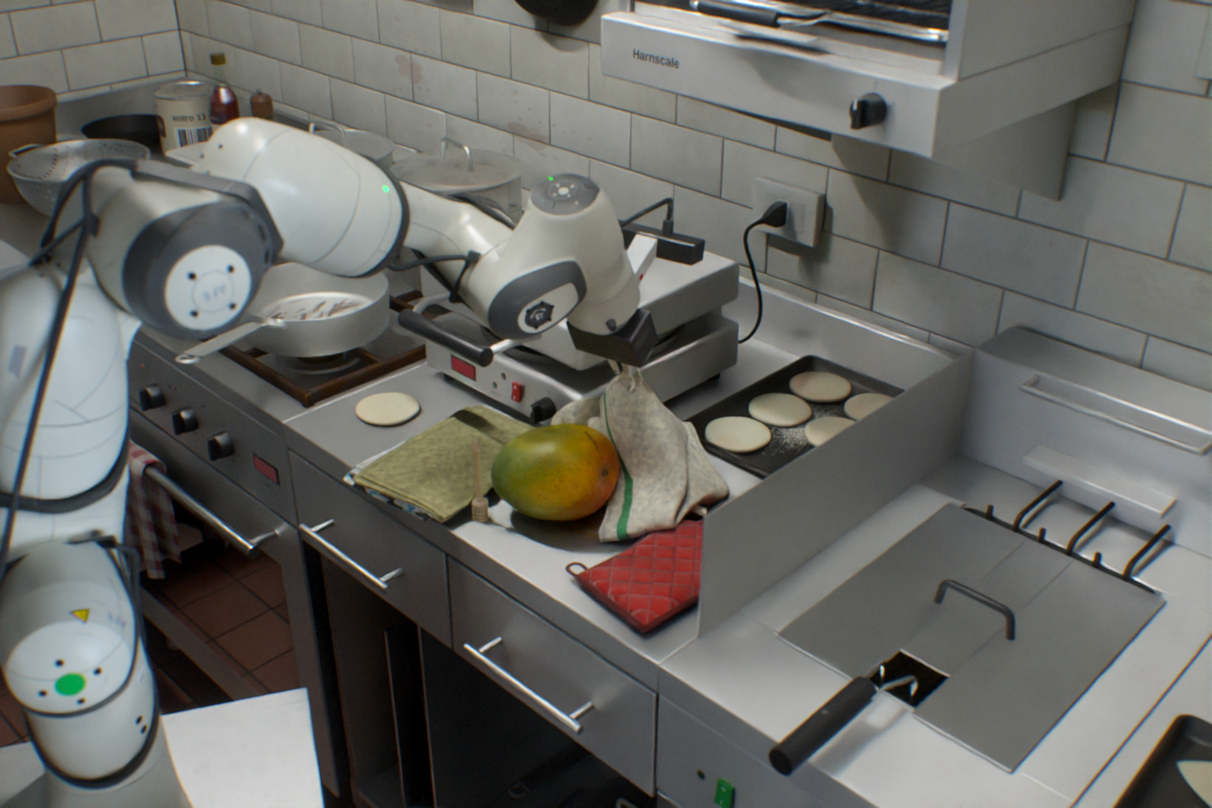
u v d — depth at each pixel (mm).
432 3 2278
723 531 1265
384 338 2023
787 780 1187
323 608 1913
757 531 1318
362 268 1083
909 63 1180
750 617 1342
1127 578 1396
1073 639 1302
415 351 1873
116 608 1001
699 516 1511
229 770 1324
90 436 958
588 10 1983
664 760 1326
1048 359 1542
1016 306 1633
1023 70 1237
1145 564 1429
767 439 1653
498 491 1471
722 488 1523
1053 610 1345
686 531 1435
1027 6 1196
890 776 1137
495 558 1433
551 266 1225
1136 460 1461
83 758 1086
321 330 1828
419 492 1509
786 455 1636
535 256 1218
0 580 977
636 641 1304
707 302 1715
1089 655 1280
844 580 1399
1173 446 1379
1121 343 1545
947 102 1147
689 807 1324
